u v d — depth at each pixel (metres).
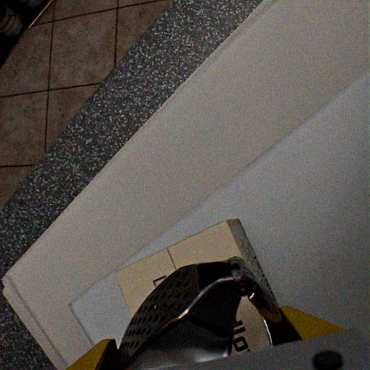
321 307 0.340
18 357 0.449
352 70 0.345
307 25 0.361
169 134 0.399
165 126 0.401
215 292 0.128
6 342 0.456
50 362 0.434
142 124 0.417
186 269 0.148
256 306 0.131
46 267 0.435
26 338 0.447
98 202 0.419
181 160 0.393
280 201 0.359
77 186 0.437
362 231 0.333
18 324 0.452
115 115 0.428
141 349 0.126
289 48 0.366
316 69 0.356
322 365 0.070
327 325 0.128
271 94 0.368
